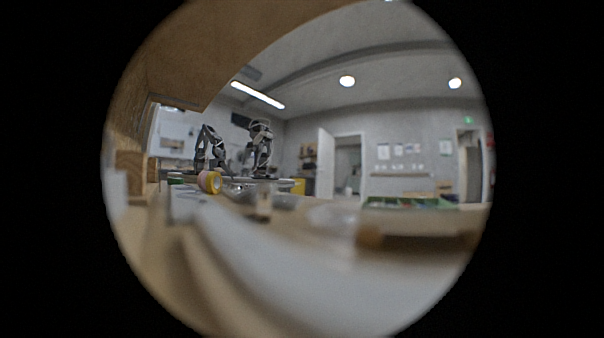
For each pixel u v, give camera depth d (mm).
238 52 232
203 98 421
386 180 2776
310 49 1669
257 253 60
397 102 2635
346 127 3524
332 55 1755
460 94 1344
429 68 1270
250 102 3279
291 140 4699
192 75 272
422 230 82
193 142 2399
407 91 2203
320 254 108
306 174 4189
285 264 53
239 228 89
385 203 253
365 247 112
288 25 169
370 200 307
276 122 4620
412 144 2414
